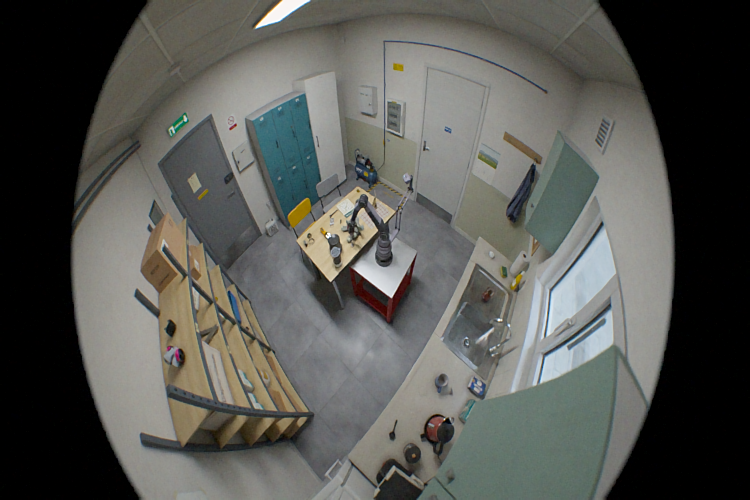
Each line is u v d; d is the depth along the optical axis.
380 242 1.855
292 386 1.822
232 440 0.794
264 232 3.255
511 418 0.320
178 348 0.561
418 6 1.099
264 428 0.988
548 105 1.060
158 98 0.613
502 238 2.442
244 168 2.395
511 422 0.309
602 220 0.452
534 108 1.218
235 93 1.695
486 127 1.821
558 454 0.111
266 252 3.000
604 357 0.110
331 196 3.673
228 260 2.777
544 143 1.322
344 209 2.341
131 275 0.481
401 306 2.450
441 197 2.992
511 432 0.283
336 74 2.828
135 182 0.680
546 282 1.040
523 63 1.028
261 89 1.983
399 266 2.030
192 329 0.680
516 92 1.288
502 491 0.172
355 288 2.393
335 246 1.880
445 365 1.216
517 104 1.358
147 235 0.822
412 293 2.540
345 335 2.272
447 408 1.053
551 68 0.801
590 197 0.544
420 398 1.112
